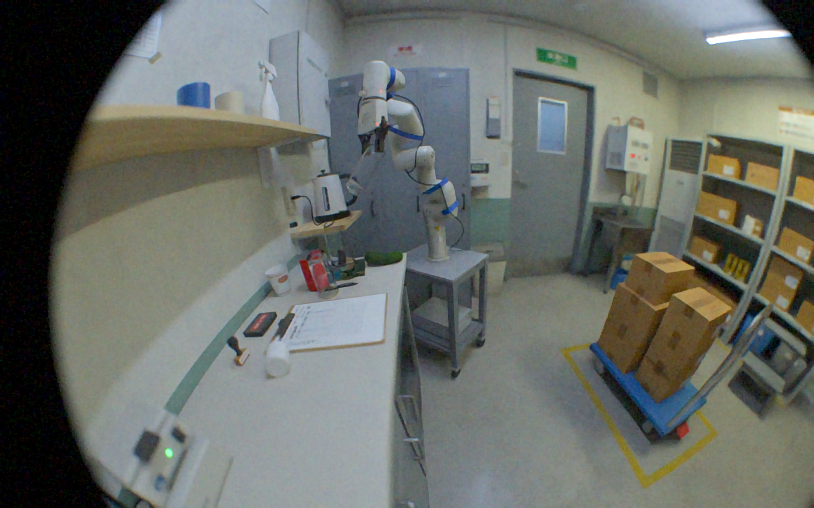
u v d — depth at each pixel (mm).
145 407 144
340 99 1093
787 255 783
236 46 315
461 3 1053
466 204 1573
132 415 122
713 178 1486
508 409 1215
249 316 593
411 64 1375
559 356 1545
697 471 680
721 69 883
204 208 400
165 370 259
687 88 1467
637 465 822
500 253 2030
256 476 225
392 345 512
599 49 1383
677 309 832
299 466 260
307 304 648
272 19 401
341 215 1010
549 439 1037
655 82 1531
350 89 1074
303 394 380
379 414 361
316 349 486
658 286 917
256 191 631
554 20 1175
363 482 257
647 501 654
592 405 1182
